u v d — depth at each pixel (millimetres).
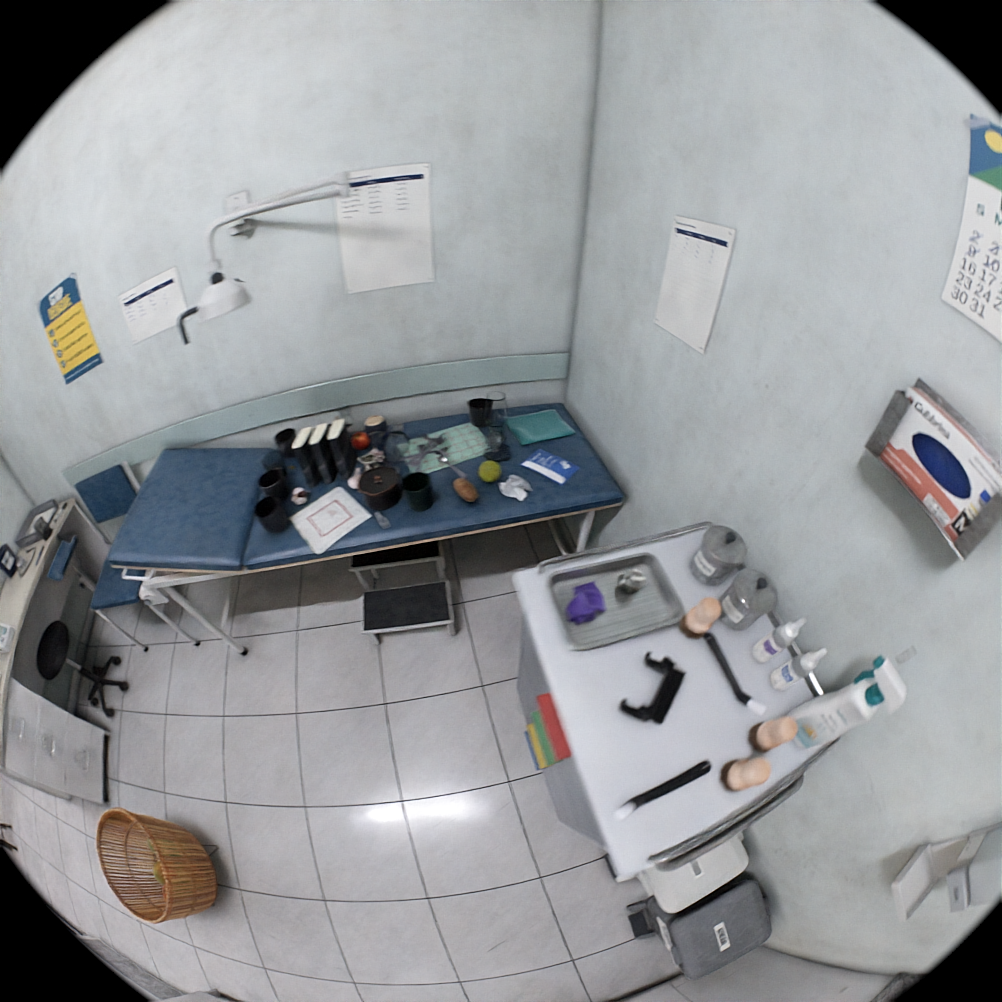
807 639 548
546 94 640
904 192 167
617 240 889
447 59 488
